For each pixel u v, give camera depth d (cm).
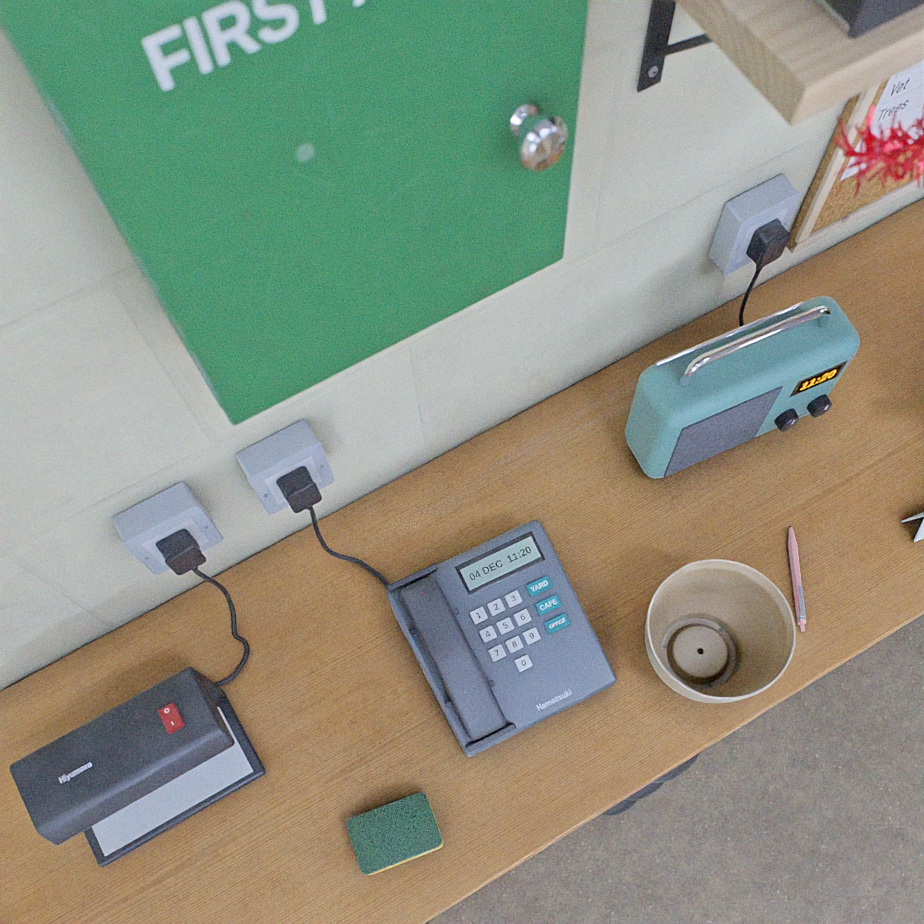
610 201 80.9
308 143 44.3
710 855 178.9
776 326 88.0
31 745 95.2
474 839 91.9
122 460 75.3
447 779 93.8
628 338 106.2
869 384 107.8
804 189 98.1
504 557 93.0
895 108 90.7
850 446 105.3
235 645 98.4
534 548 93.4
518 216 57.9
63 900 90.4
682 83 72.4
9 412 63.9
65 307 58.7
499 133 50.7
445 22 42.6
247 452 83.0
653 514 102.8
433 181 51.2
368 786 93.7
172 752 83.3
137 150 39.7
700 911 175.7
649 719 95.6
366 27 40.6
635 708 96.0
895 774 183.5
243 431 81.0
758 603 92.7
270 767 94.3
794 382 92.8
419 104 45.9
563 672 93.5
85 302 59.2
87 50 35.0
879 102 88.1
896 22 45.2
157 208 42.8
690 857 178.8
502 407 104.1
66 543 81.1
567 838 180.1
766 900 176.2
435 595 88.5
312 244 50.3
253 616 99.4
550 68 48.6
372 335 60.5
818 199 97.9
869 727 186.5
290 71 40.4
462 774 94.0
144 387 69.2
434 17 42.0
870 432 105.9
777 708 187.9
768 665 91.3
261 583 100.6
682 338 110.0
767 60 45.2
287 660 97.9
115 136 38.6
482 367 93.9
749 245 94.9
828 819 180.9
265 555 101.7
